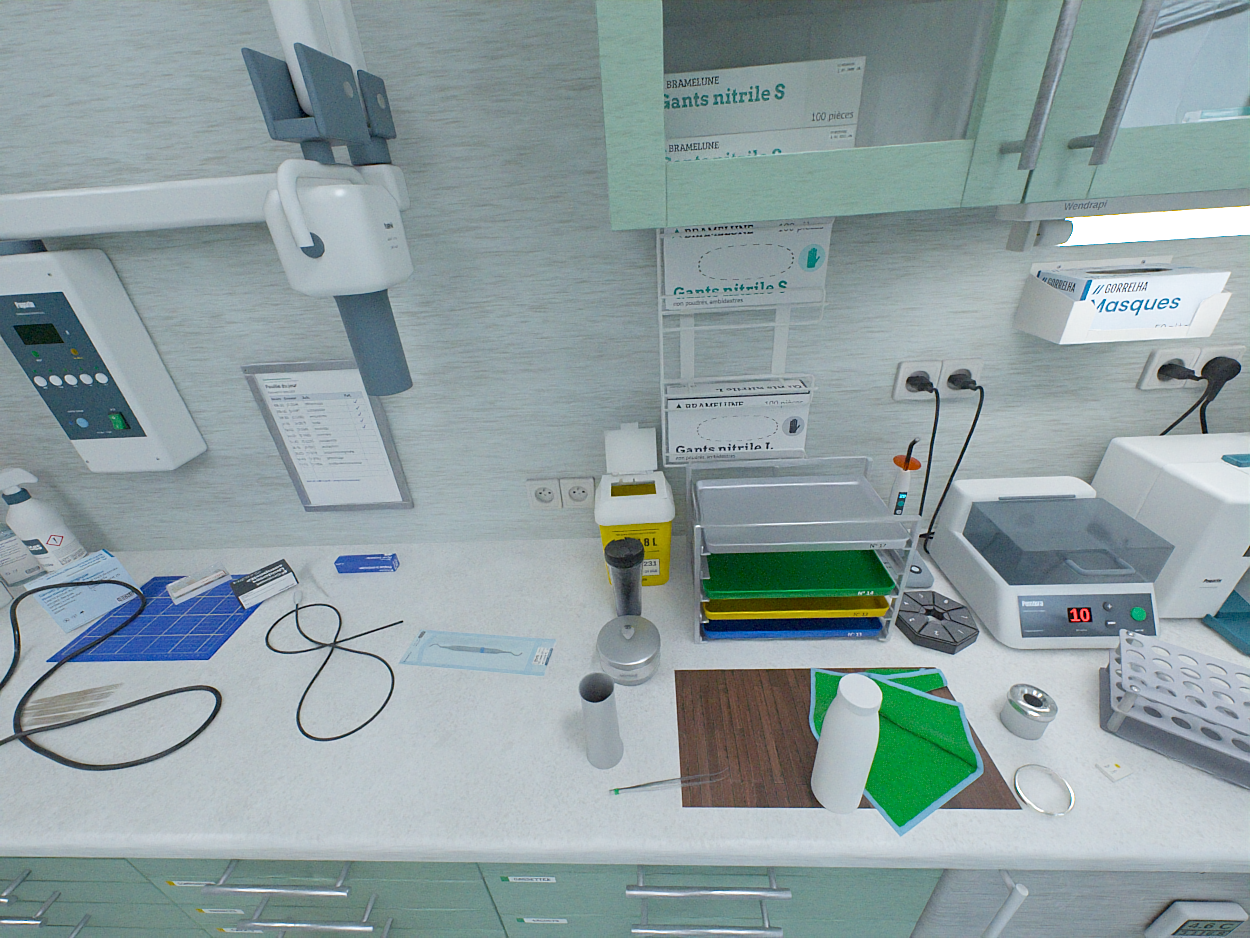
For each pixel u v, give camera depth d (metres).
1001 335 0.845
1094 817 0.564
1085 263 0.784
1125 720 0.652
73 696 0.801
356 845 0.591
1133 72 0.385
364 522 1.089
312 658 0.839
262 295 0.858
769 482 0.858
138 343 0.875
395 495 1.043
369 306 0.651
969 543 0.851
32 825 0.629
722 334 0.862
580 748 0.672
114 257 0.837
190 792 0.654
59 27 0.690
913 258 0.792
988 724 0.666
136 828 0.618
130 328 0.862
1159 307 0.715
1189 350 0.835
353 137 0.606
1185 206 0.533
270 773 0.669
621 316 0.853
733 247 0.727
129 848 0.610
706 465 0.862
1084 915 0.692
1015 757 0.626
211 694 0.788
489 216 0.785
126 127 0.745
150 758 0.692
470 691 0.762
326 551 1.105
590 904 0.704
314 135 0.556
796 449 0.870
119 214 0.726
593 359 0.892
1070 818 0.564
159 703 0.779
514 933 0.763
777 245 0.724
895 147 0.449
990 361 0.867
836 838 0.562
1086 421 0.914
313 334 0.889
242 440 1.000
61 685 0.823
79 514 1.107
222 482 1.051
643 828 0.583
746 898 0.588
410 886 0.698
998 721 0.669
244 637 0.892
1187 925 0.652
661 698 0.731
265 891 0.634
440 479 1.027
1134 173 0.452
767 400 0.840
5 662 0.875
